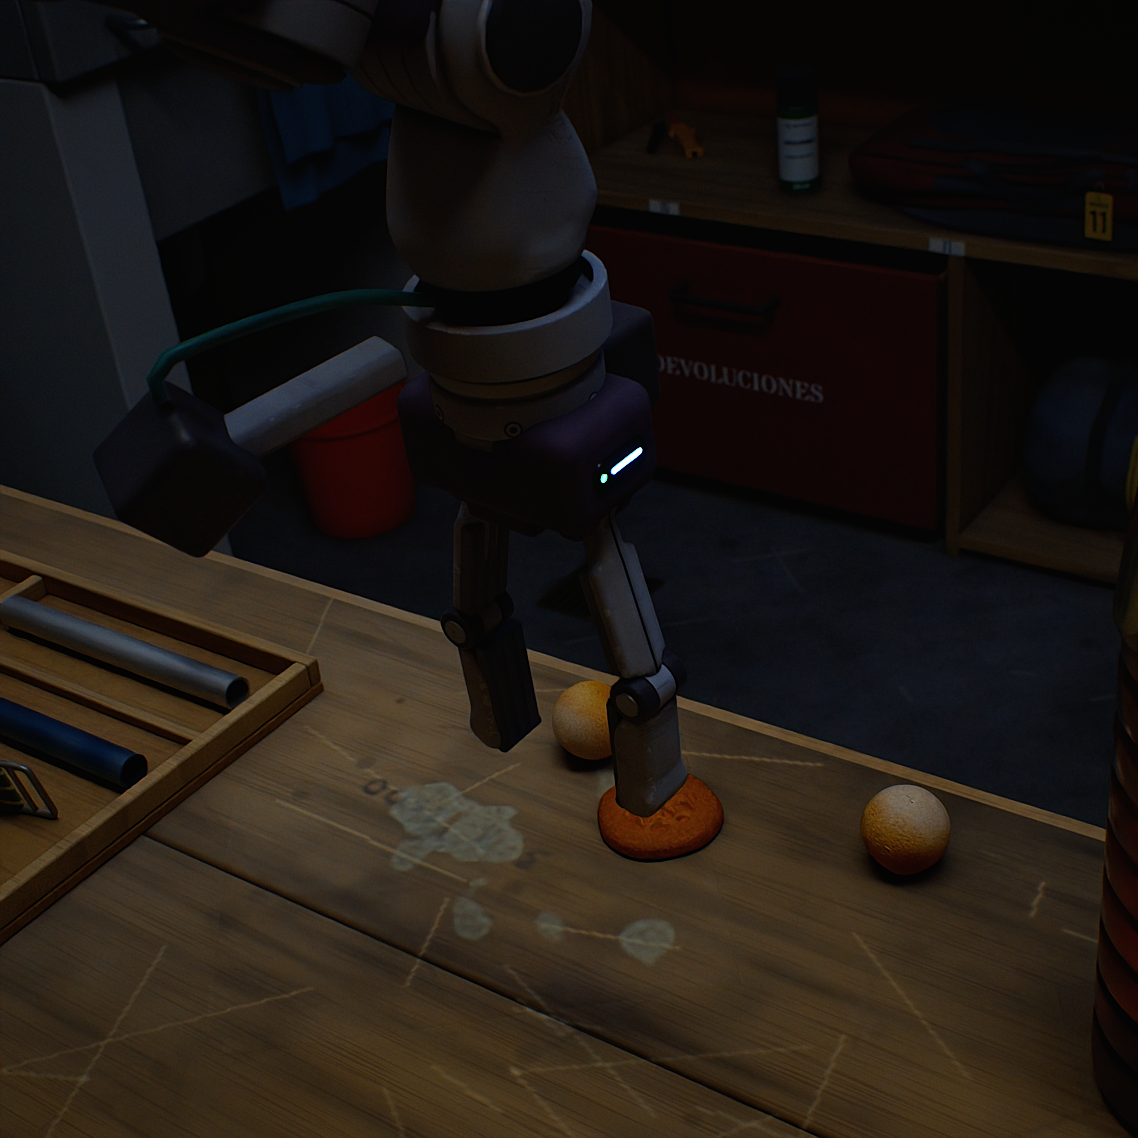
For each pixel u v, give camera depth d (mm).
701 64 2622
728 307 2305
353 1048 516
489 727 472
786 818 582
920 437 2285
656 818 578
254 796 623
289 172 2119
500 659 463
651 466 404
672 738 440
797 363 2340
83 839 589
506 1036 514
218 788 629
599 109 2532
